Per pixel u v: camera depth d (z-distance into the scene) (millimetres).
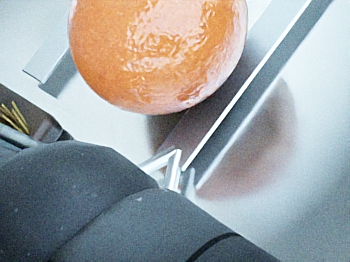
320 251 322
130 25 316
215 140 360
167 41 313
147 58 315
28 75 412
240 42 329
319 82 358
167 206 100
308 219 330
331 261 319
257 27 370
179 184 356
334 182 334
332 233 324
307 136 347
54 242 98
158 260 91
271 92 363
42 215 100
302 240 326
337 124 346
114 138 378
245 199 343
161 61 315
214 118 354
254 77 369
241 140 356
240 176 348
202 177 354
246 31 334
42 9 431
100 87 330
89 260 93
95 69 326
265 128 355
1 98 391
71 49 339
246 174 348
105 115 386
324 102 352
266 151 350
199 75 319
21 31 428
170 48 314
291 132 351
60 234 98
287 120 354
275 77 366
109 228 96
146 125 376
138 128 376
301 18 377
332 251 320
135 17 315
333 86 355
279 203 337
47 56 402
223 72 327
